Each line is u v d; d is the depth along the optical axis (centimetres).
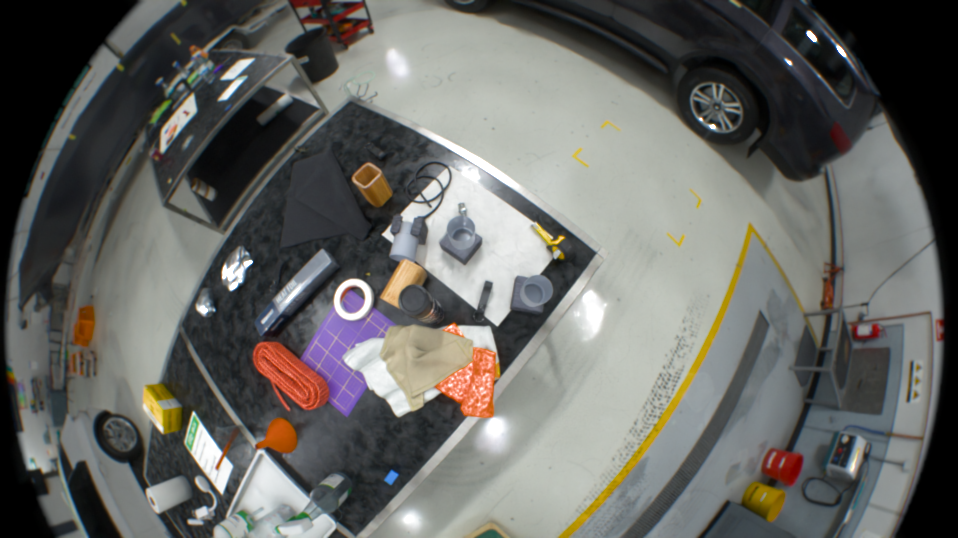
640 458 146.2
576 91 165.8
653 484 144.4
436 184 74.3
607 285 154.1
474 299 71.7
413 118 164.8
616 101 165.1
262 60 85.0
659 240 155.8
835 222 144.8
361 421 70.0
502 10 178.5
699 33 74.3
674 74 170.0
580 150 161.0
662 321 152.1
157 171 81.6
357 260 73.1
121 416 132.5
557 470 146.9
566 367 151.2
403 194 74.3
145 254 165.2
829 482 69.6
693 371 149.3
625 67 169.3
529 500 145.8
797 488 101.8
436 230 73.2
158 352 156.3
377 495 68.3
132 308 161.0
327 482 61.3
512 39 172.4
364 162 75.5
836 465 64.0
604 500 144.6
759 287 152.4
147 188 174.3
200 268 160.4
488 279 72.0
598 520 143.5
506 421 149.6
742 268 153.7
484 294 70.1
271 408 70.5
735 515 118.5
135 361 156.4
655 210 157.3
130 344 158.1
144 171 178.9
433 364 66.7
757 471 140.9
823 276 151.7
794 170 100.3
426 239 73.1
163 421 60.0
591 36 173.8
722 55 76.0
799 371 145.4
